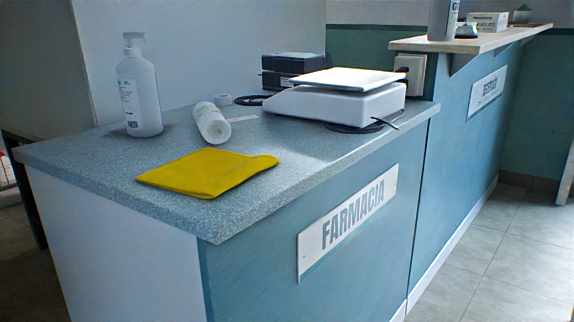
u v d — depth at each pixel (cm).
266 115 110.4
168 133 95.9
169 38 141.1
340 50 310.6
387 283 132.1
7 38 143.7
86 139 92.2
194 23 147.7
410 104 120.5
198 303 65.4
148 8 132.4
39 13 125.1
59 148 86.6
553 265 189.8
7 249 207.3
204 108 93.2
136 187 67.7
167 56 142.2
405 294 153.1
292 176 71.2
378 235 114.9
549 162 255.4
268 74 137.5
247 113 112.6
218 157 77.7
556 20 229.0
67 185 78.4
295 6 189.3
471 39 130.6
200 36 151.2
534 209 240.9
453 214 187.6
